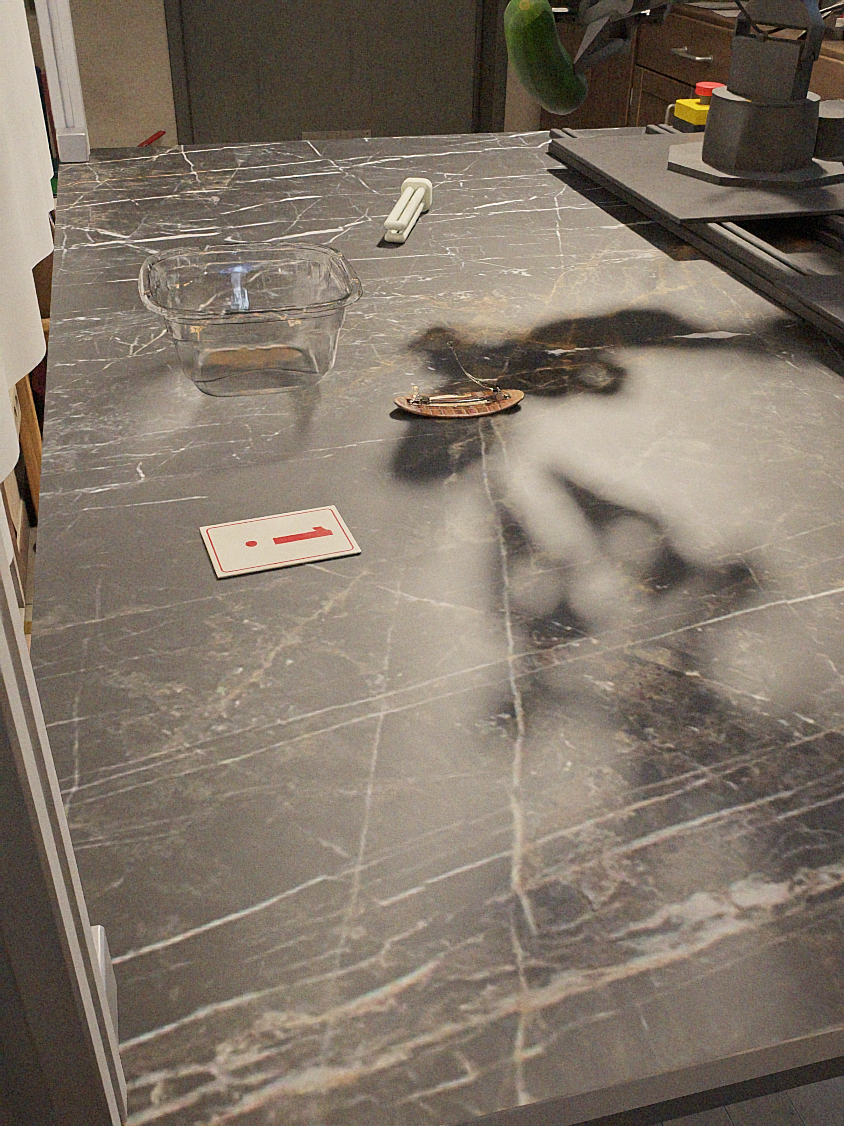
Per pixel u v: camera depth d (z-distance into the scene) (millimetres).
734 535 679
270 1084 373
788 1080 428
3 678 228
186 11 3169
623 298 1037
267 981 406
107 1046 337
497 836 468
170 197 1305
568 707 539
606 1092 378
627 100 2838
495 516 693
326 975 409
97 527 674
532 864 455
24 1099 314
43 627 587
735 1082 397
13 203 829
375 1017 395
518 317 990
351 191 1343
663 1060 383
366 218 1246
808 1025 395
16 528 2042
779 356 923
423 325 969
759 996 405
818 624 601
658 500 714
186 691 545
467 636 587
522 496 715
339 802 483
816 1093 1227
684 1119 1199
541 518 692
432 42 3386
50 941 270
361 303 1013
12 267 831
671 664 570
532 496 715
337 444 773
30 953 271
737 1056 388
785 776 502
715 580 636
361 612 604
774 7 1230
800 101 1251
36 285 1961
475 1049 385
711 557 657
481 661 569
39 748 270
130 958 414
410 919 431
